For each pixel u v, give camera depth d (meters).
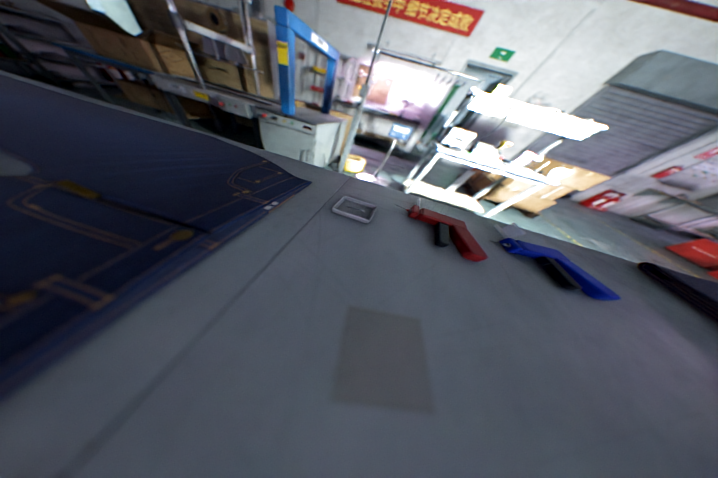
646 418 0.133
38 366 0.086
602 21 2.156
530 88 2.781
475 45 2.579
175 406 0.087
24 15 2.074
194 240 0.159
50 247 0.129
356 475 0.084
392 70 3.056
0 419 0.074
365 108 2.066
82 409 0.081
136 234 0.152
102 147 0.250
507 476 0.094
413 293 0.176
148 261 0.135
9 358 0.083
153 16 1.770
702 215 3.569
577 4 2.111
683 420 0.138
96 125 0.299
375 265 0.194
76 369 0.090
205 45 1.393
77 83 2.422
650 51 2.232
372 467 0.086
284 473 0.080
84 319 0.100
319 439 0.090
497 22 2.367
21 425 0.074
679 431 0.131
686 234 3.963
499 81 3.034
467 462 0.095
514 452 0.102
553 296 0.222
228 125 2.604
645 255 2.246
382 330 0.140
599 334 0.189
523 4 2.207
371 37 2.801
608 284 0.275
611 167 3.292
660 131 2.757
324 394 0.103
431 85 3.076
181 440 0.080
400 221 0.283
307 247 0.192
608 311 0.223
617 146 3.035
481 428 0.107
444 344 0.142
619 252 2.120
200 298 0.128
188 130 0.381
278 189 0.263
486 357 0.142
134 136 0.299
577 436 0.115
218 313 0.124
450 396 0.116
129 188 0.197
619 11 2.075
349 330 0.134
